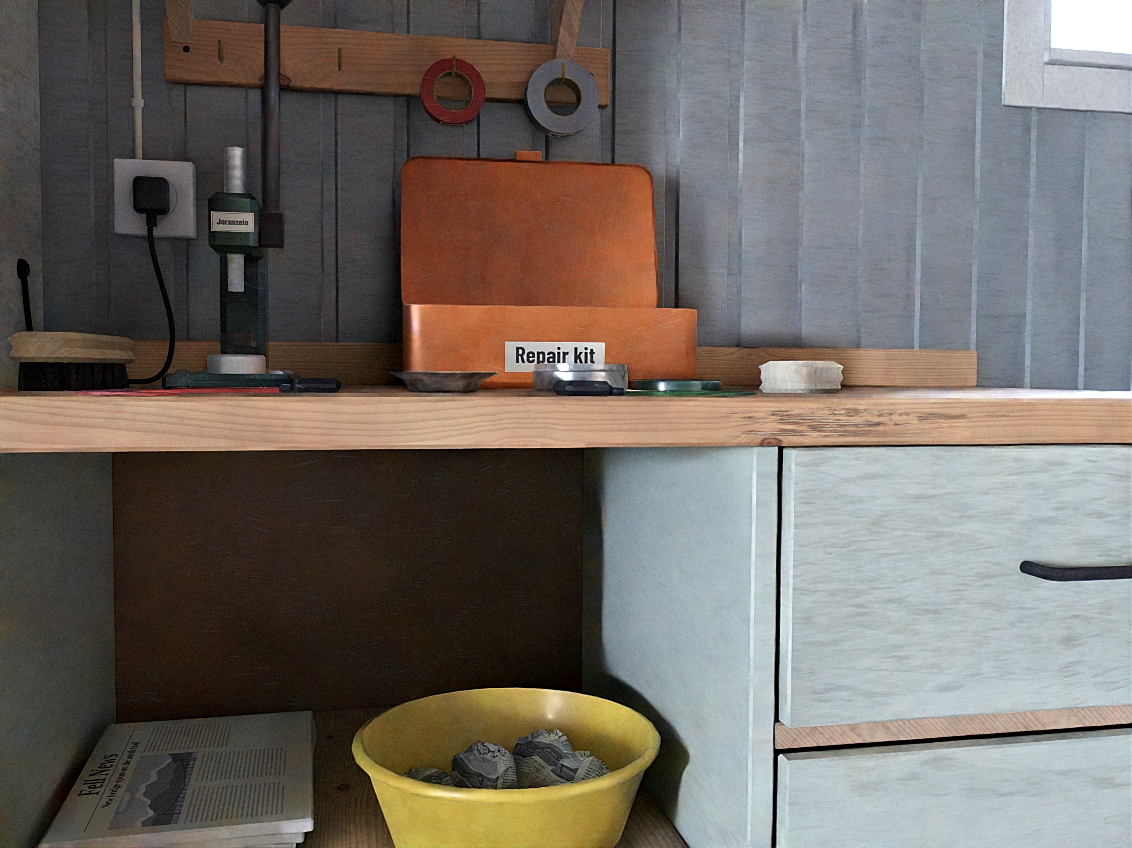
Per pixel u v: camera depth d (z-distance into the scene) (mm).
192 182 1187
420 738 1001
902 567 765
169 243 1212
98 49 1193
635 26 1313
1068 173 1450
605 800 837
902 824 776
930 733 797
